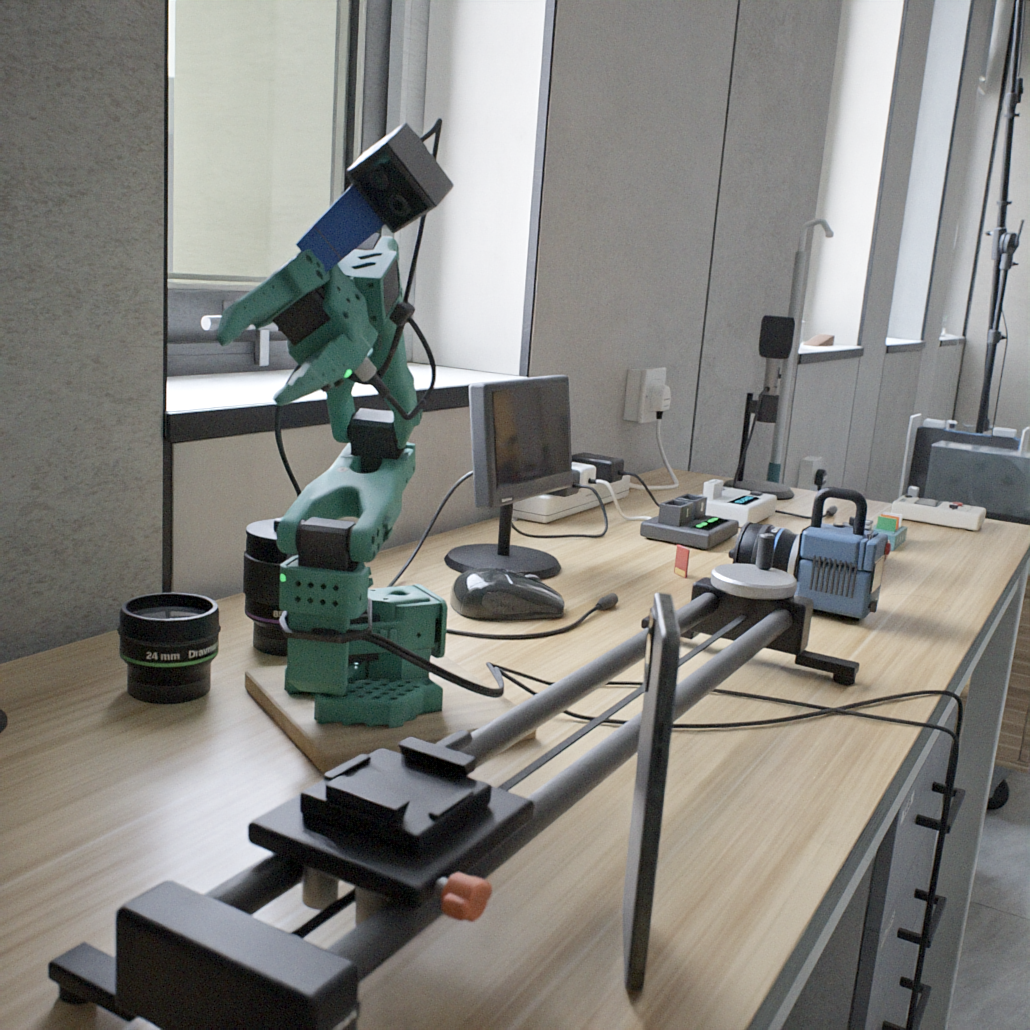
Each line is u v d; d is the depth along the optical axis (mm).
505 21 1435
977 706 1690
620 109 1602
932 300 4003
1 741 707
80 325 863
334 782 494
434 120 1509
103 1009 468
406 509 1298
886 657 1004
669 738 472
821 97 2432
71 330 857
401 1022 474
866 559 1070
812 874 620
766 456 2529
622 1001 498
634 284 1746
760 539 970
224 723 759
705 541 1346
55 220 828
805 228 2322
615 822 662
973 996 2061
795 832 666
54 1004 469
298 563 711
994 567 1381
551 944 537
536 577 1062
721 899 587
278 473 1092
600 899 579
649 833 482
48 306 835
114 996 451
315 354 629
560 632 1001
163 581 987
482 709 777
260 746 727
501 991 499
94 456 896
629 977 497
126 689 803
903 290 3999
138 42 866
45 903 539
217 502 1026
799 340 2603
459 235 1517
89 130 841
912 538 1513
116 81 854
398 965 512
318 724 732
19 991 475
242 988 403
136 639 768
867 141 3069
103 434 900
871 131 3060
